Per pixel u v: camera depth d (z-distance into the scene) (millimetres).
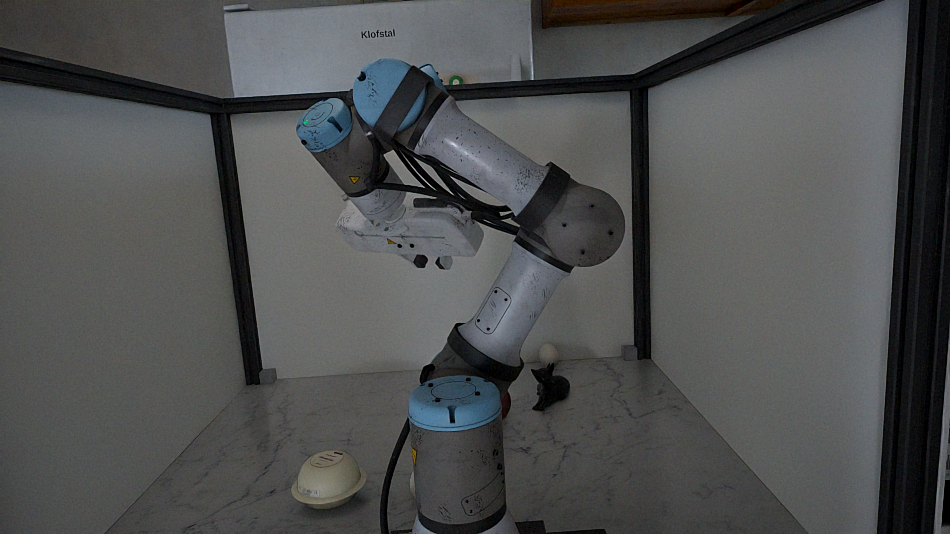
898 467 509
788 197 713
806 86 661
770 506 773
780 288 745
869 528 600
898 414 513
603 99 1257
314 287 1311
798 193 691
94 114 836
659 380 1205
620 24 2031
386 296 1318
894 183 534
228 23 1341
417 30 1342
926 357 492
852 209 595
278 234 1289
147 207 958
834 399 646
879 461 578
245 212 1280
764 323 792
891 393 512
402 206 743
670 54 2047
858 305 595
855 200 590
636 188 1260
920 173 463
